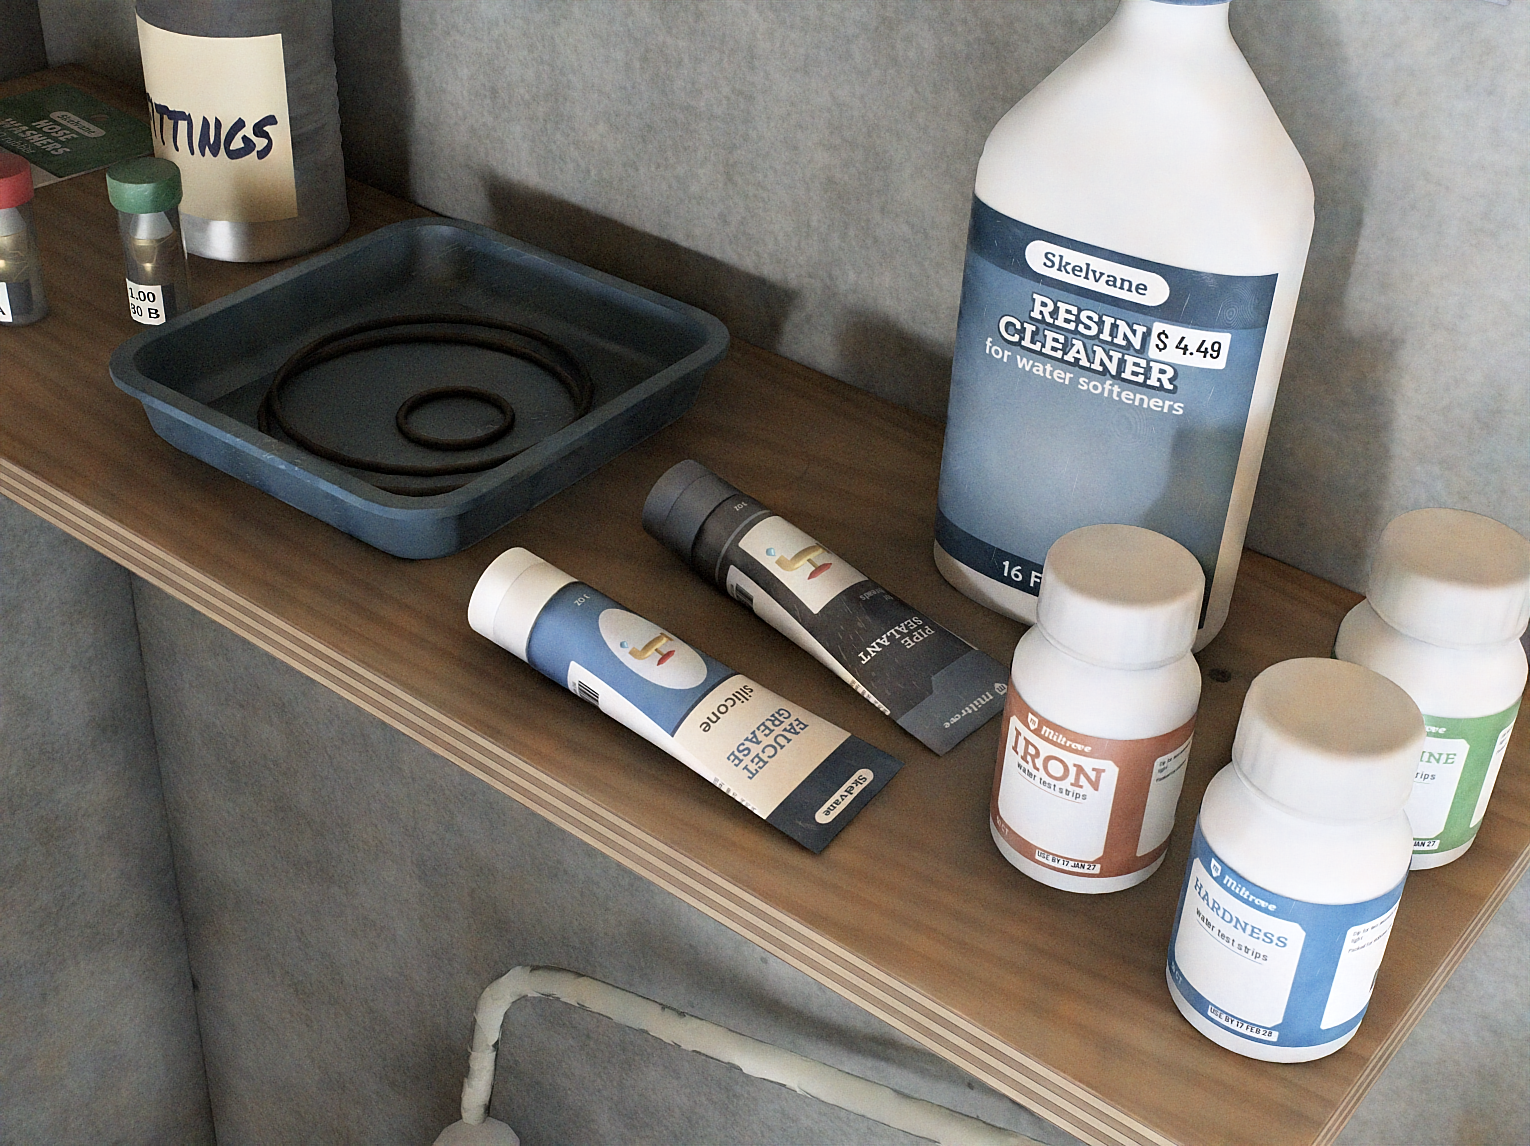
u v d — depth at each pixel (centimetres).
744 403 73.7
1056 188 55.0
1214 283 54.0
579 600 57.7
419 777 106.6
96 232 82.9
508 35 79.0
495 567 58.5
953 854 54.0
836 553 65.8
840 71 69.6
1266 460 65.5
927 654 60.0
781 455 70.8
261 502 66.7
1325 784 43.9
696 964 97.9
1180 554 50.2
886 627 60.1
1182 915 48.6
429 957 114.1
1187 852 54.5
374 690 59.9
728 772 55.0
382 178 87.6
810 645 59.8
